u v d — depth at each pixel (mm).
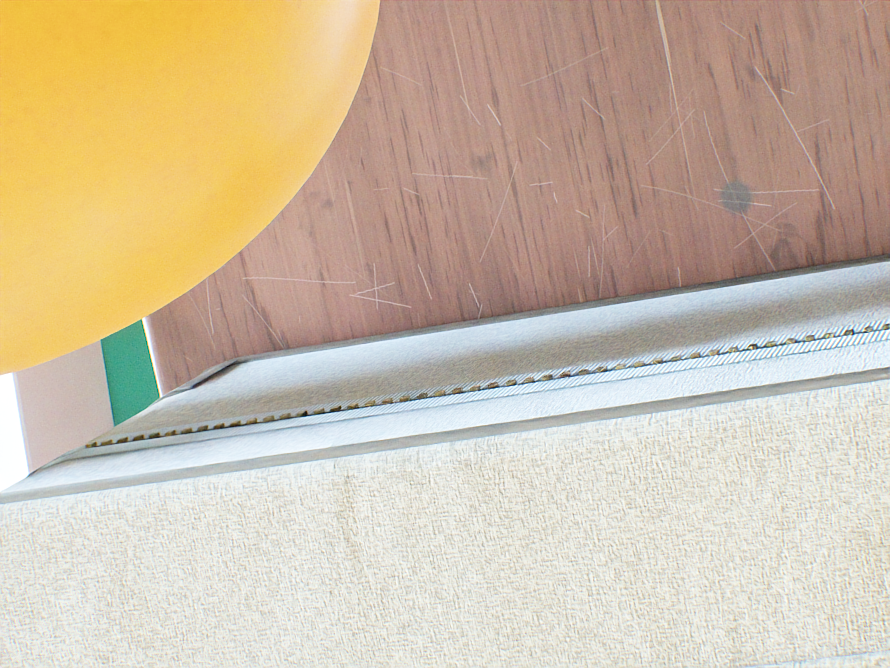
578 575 610
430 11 799
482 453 612
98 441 729
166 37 96
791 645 596
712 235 786
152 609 650
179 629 649
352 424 670
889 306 676
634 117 785
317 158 113
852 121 763
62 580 657
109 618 655
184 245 106
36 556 658
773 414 586
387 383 727
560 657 616
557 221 801
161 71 96
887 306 677
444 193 811
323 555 631
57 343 109
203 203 104
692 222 787
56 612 660
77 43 94
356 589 630
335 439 652
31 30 93
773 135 772
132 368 1255
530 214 803
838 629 591
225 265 842
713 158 780
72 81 94
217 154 102
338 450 630
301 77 104
